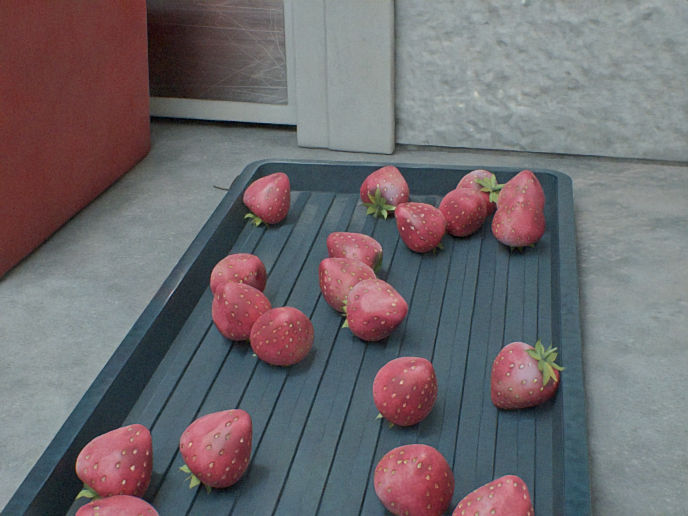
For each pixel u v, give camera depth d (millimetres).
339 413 616
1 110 758
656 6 915
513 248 808
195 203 919
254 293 673
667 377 653
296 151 1032
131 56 956
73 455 556
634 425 608
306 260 806
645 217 872
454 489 555
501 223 789
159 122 1121
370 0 956
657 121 957
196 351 687
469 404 626
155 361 669
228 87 1074
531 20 946
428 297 748
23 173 799
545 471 567
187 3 1047
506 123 991
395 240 829
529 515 490
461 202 812
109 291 773
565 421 563
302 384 650
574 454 537
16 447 601
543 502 544
